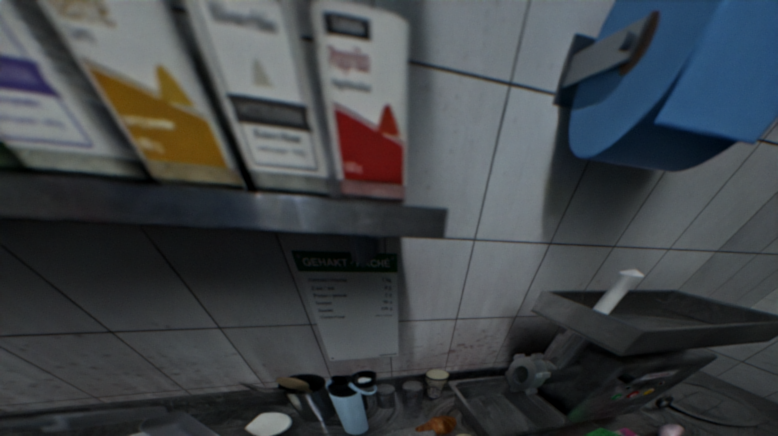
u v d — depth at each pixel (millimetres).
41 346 469
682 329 385
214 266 426
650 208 522
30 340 456
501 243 510
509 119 359
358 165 260
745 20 229
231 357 589
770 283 845
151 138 215
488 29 291
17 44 170
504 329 728
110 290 420
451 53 299
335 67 209
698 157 350
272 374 664
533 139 384
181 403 652
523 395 766
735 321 531
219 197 210
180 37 189
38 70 180
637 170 455
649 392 643
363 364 713
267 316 524
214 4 174
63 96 191
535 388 589
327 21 191
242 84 203
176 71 193
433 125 346
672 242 608
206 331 520
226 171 245
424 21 277
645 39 265
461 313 640
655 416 820
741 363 992
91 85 211
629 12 271
